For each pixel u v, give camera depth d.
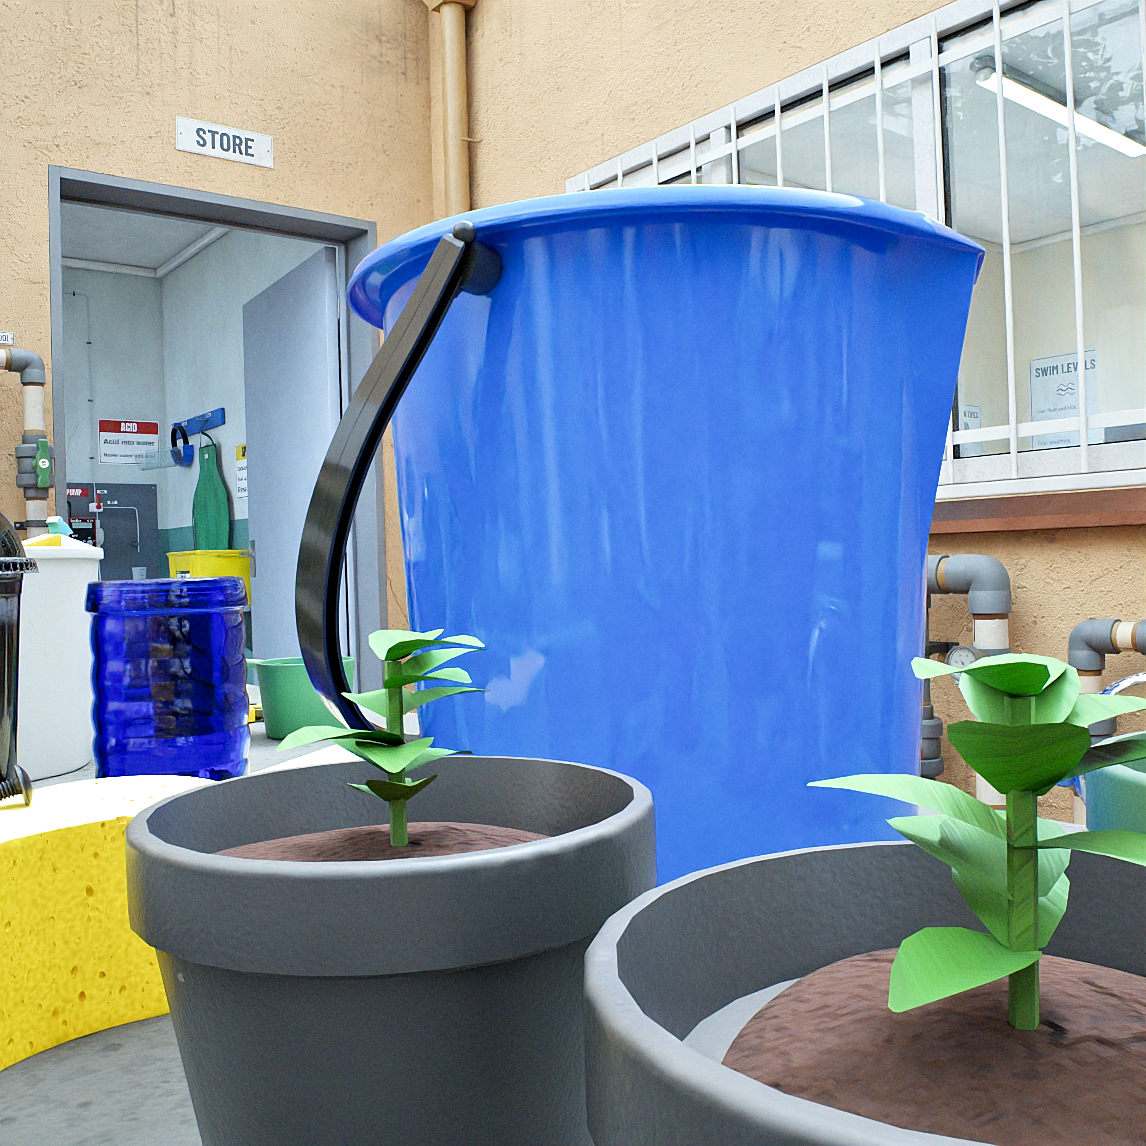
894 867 0.175
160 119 3.163
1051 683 0.135
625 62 2.954
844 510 0.402
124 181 3.099
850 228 0.397
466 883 0.175
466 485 0.415
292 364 4.030
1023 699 0.126
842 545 0.403
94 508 5.618
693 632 0.389
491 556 0.410
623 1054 0.108
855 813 0.413
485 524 0.411
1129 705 0.132
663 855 0.395
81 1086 0.302
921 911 0.173
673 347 0.382
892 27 2.294
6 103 2.904
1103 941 0.163
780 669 0.395
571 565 0.394
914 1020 0.133
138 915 0.192
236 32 3.306
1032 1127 0.107
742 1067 0.134
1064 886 0.135
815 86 2.462
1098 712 0.130
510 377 0.399
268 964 0.173
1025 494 2.100
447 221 0.393
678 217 0.379
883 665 0.420
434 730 0.450
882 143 2.289
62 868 0.332
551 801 0.257
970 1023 0.130
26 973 0.321
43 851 0.327
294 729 0.926
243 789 0.249
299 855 0.218
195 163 3.227
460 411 0.414
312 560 0.411
